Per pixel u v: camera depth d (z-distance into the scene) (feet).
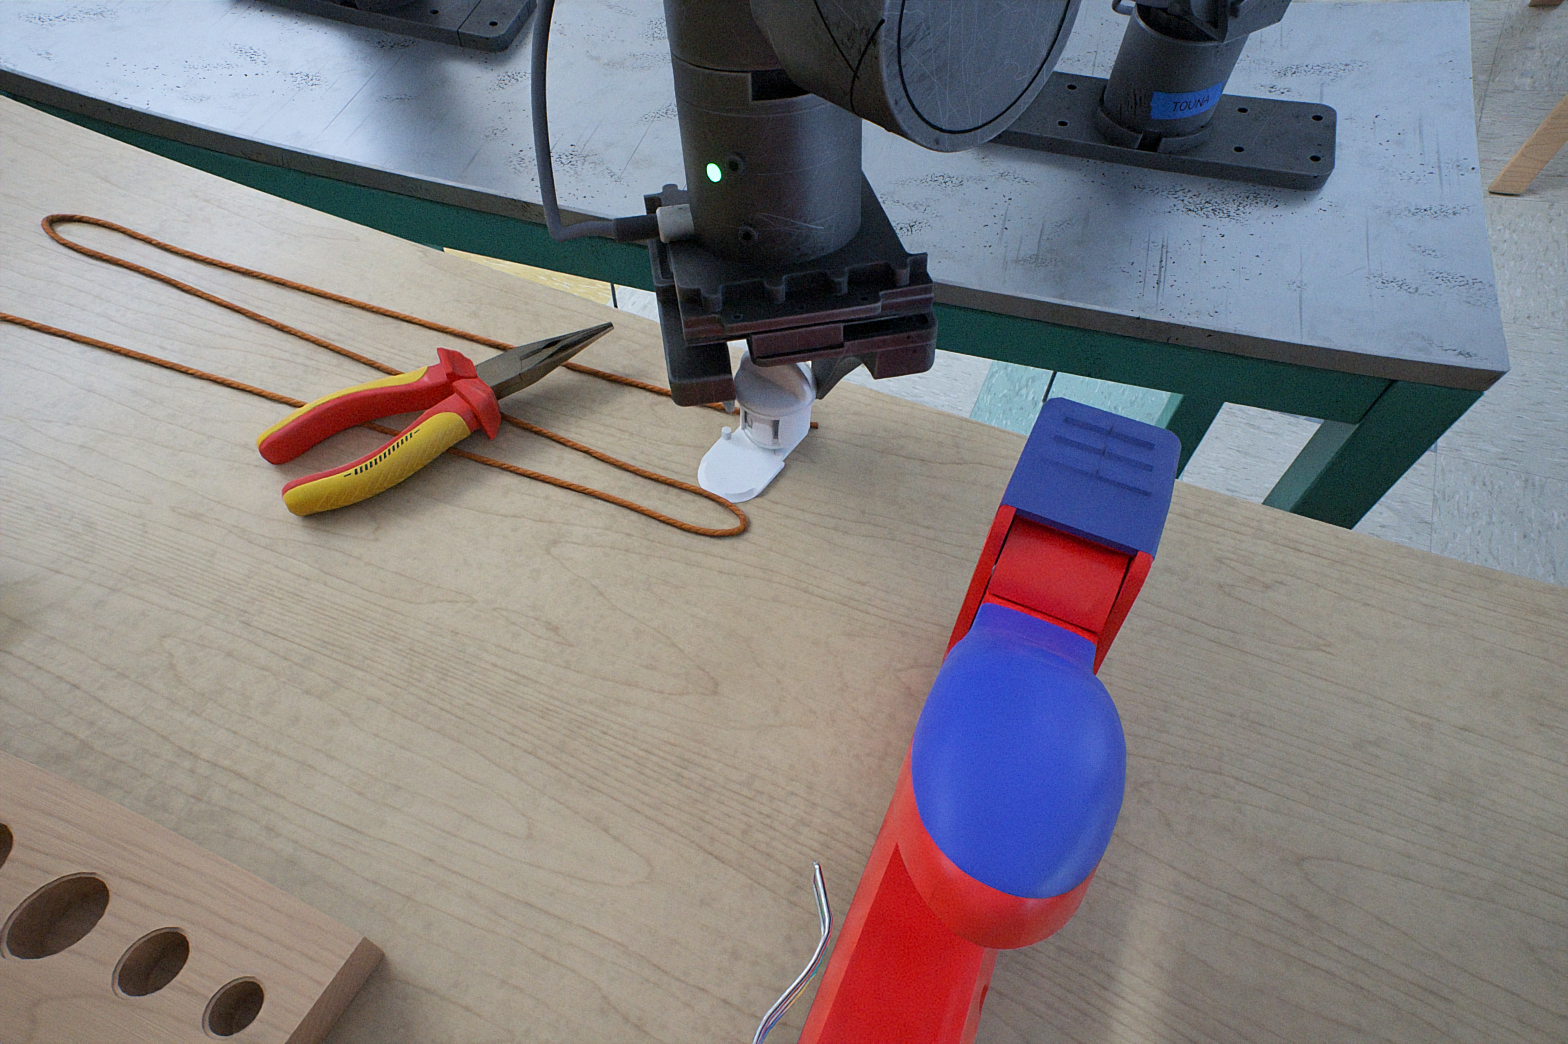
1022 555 0.799
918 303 0.998
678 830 1.087
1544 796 1.142
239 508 1.333
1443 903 1.070
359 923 1.029
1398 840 1.104
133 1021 0.918
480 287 1.602
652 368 1.506
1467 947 1.047
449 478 1.371
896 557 1.308
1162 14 1.759
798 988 0.904
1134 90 1.834
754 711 1.172
